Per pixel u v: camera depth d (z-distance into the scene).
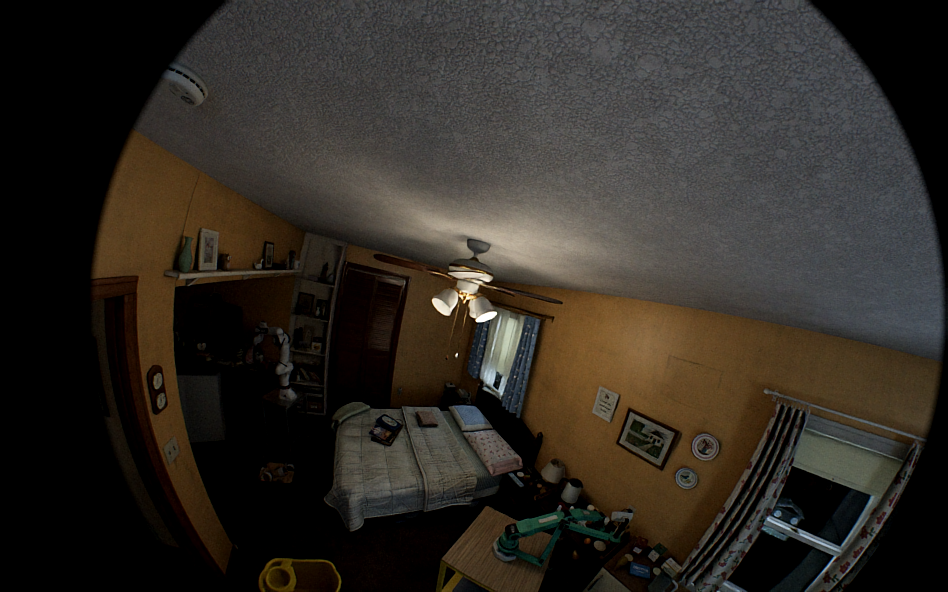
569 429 2.073
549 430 2.270
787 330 0.856
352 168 0.530
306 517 1.171
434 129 0.347
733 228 0.374
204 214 0.536
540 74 0.202
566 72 0.190
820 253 0.261
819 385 0.644
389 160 0.479
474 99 0.263
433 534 1.598
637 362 1.684
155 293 0.313
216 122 0.197
